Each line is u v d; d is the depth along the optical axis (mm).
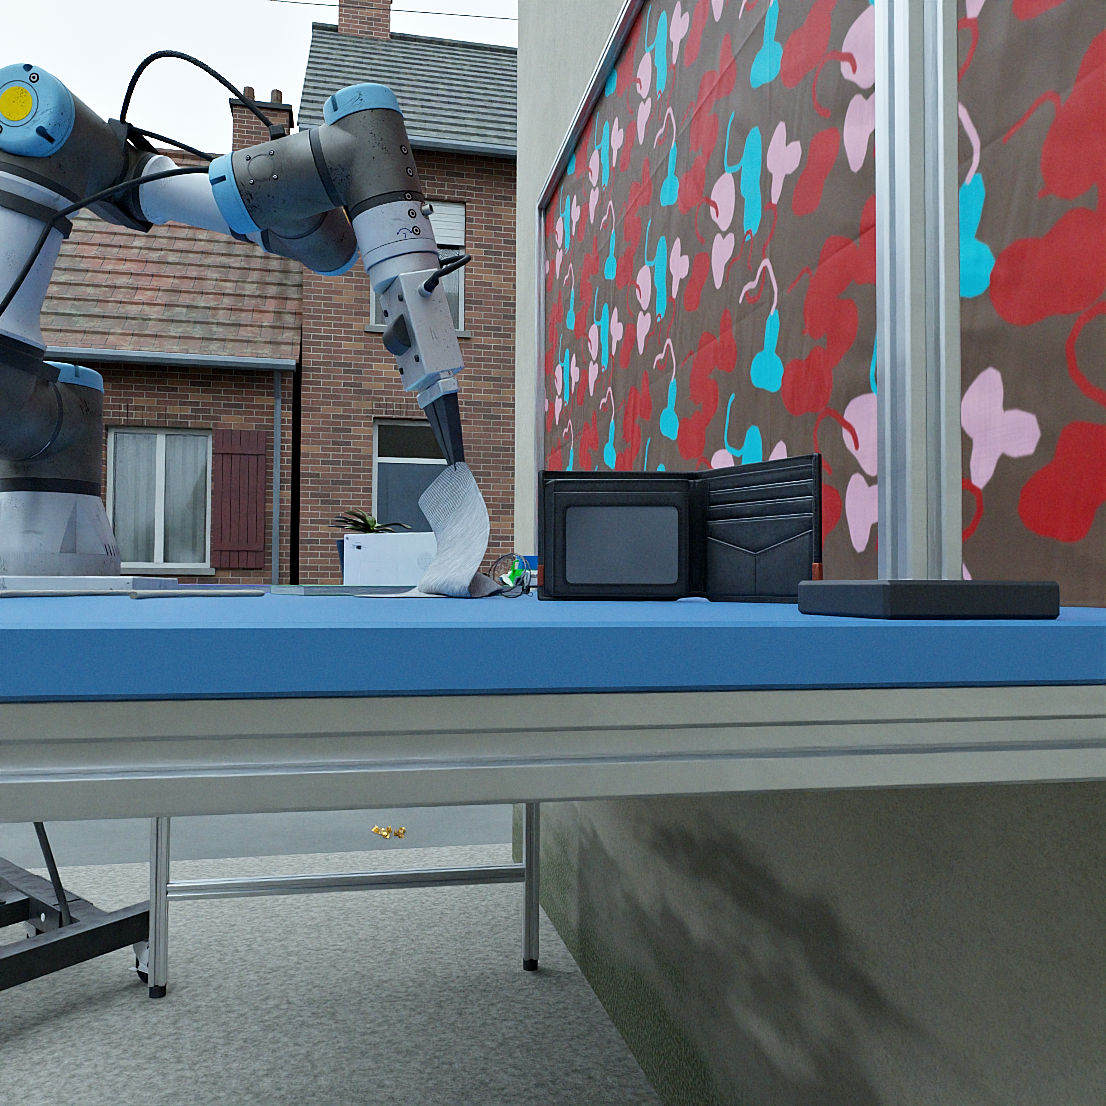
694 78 1129
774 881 1115
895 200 316
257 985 1921
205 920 2292
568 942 2117
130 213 905
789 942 1076
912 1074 843
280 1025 1747
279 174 760
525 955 1998
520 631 251
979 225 597
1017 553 558
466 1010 1813
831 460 784
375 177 756
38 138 775
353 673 242
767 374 912
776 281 894
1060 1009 671
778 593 581
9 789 235
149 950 1858
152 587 929
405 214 762
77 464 915
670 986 1461
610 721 265
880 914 896
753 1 956
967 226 609
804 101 841
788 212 870
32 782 236
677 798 1441
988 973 746
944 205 313
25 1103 1480
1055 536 528
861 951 927
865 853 923
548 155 2435
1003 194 575
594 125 1633
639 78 1361
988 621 279
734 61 1004
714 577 630
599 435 1572
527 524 2654
